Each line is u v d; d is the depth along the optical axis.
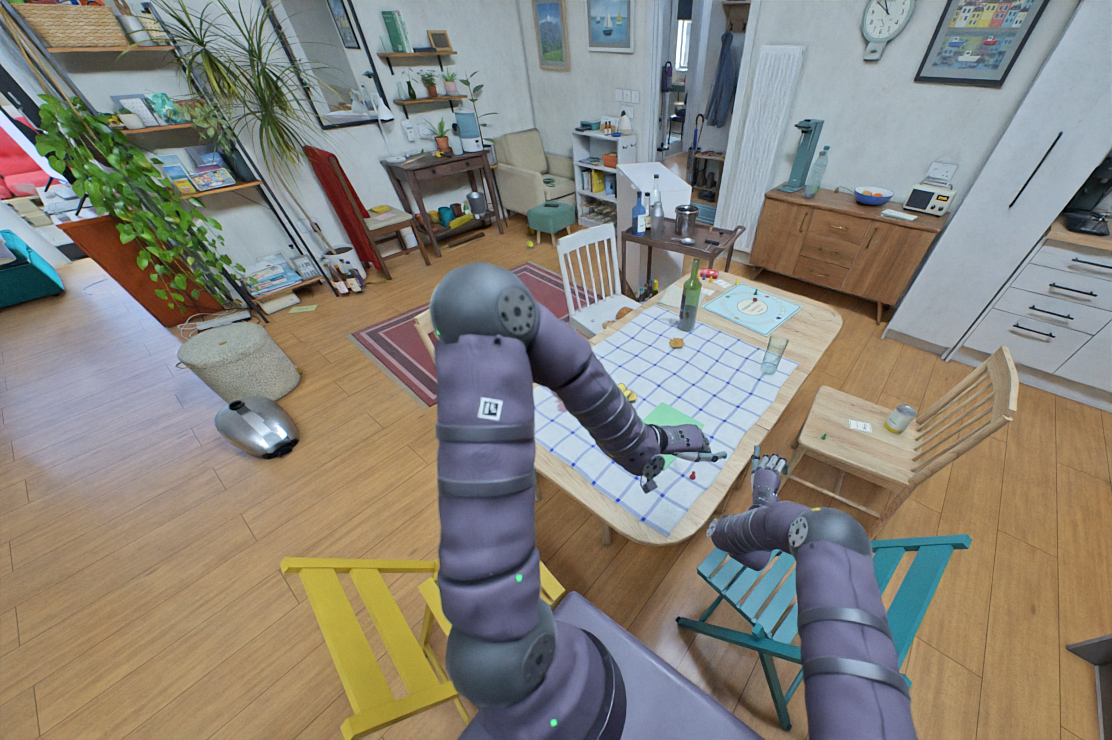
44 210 2.483
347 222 3.210
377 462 2.007
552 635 0.399
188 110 2.290
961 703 1.297
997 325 2.343
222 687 1.321
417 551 1.667
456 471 0.336
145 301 2.744
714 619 1.479
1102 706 1.281
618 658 0.543
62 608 1.499
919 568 0.882
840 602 0.406
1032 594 1.549
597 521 1.771
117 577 1.584
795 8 2.506
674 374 1.389
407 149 3.511
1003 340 2.367
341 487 1.898
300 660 1.378
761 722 1.259
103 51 2.154
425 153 3.571
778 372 1.398
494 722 0.405
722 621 1.474
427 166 3.356
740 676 1.349
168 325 2.887
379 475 1.949
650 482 0.686
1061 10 1.917
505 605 0.350
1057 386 2.380
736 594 1.120
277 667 1.363
